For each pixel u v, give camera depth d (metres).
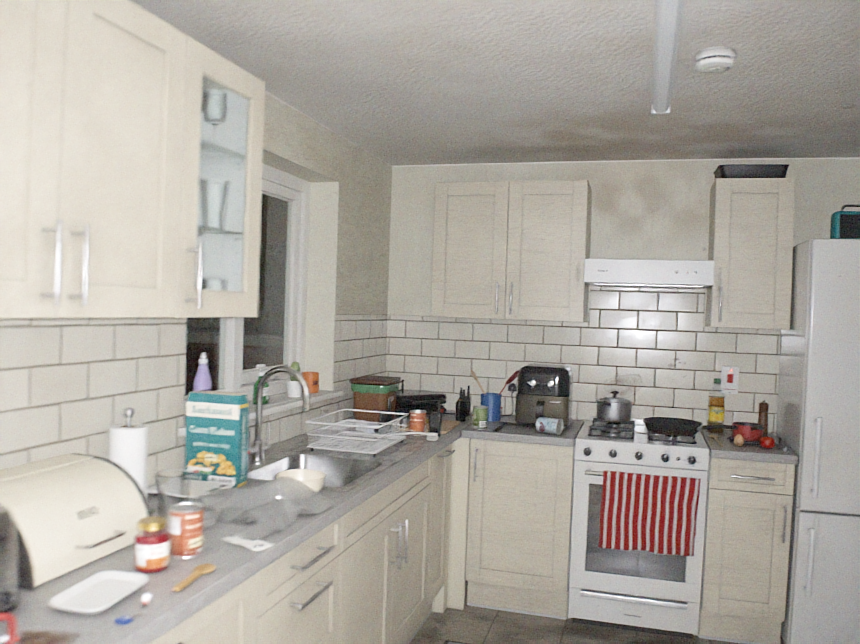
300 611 1.961
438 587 3.341
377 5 1.955
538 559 3.417
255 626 1.709
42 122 1.357
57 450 1.834
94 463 1.730
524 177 3.993
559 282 3.632
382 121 3.206
